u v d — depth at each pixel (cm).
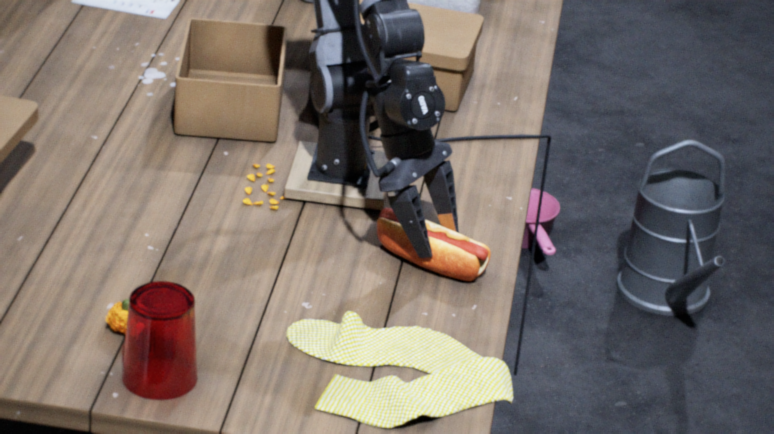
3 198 243.2
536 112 275.1
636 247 374.9
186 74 270.7
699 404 352.2
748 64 475.3
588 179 419.8
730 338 371.4
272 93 256.9
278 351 219.9
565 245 395.6
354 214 247.0
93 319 222.3
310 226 243.6
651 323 373.6
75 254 233.6
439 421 211.2
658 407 350.3
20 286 227.1
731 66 473.6
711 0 506.3
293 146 260.9
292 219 244.8
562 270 387.3
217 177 252.1
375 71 228.7
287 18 294.7
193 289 229.3
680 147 366.8
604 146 433.3
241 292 229.6
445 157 235.9
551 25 300.3
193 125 259.6
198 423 207.4
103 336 219.6
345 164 248.6
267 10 296.5
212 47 274.0
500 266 239.3
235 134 260.2
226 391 212.7
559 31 482.7
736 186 422.6
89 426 209.1
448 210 238.0
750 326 375.6
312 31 245.5
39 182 247.3
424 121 224.8
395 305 229.9
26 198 243.7
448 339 224.1
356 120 245.8
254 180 252.0
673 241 368.8
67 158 253.1
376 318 227.3
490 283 235.8
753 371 362.6
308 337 222.0
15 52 277.4
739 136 442.6
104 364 215.1
